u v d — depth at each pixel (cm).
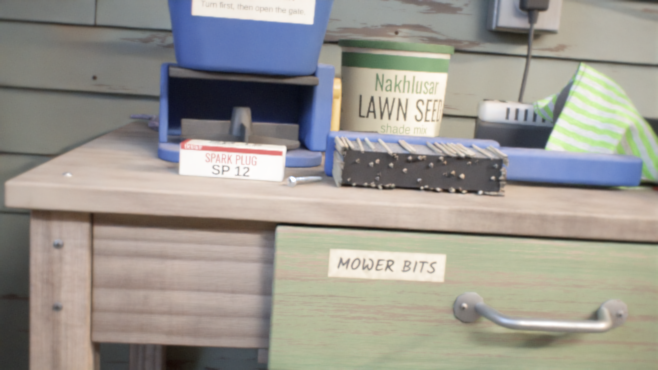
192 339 61.3
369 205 57.8
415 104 86.6
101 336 60.8
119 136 86.4
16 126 104.9
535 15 99.8
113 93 105.7
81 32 103.9
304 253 58.7
